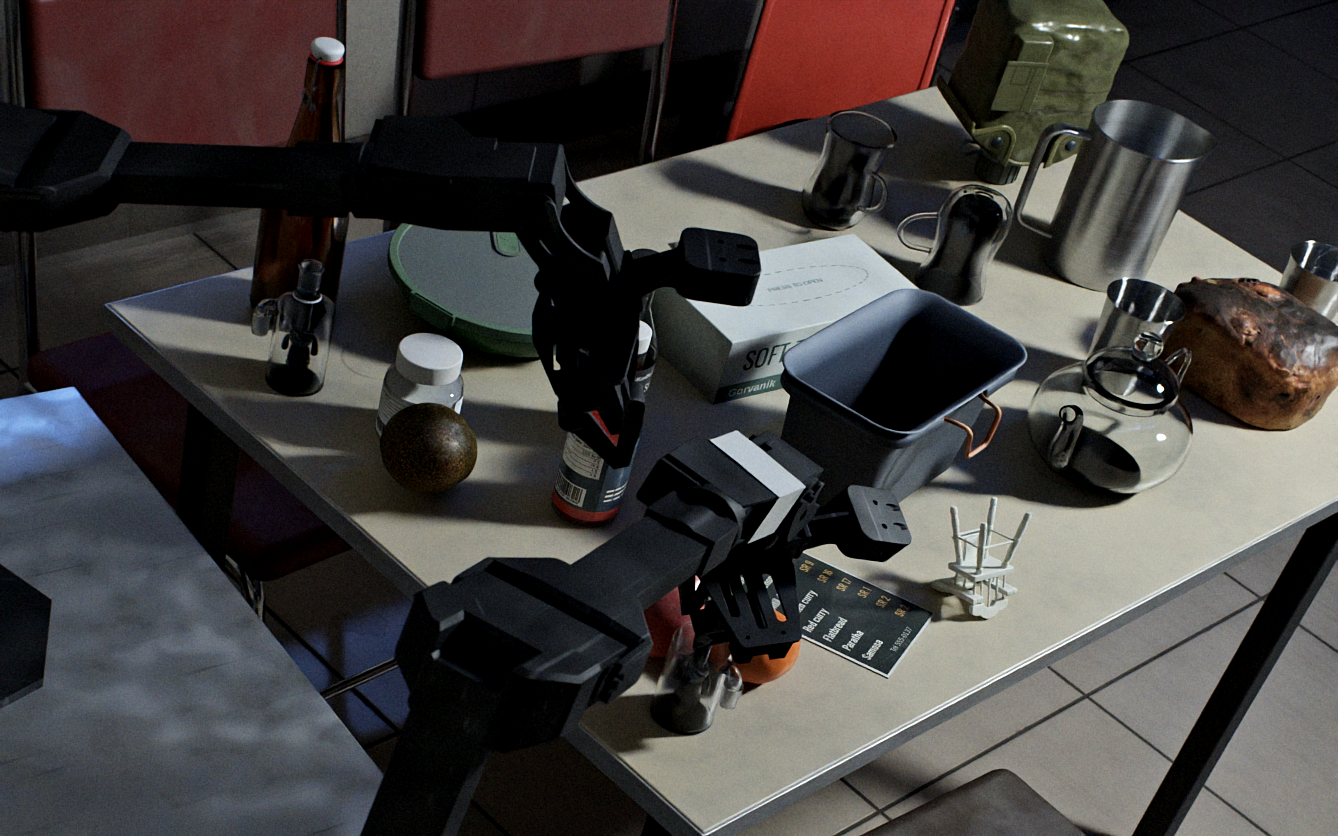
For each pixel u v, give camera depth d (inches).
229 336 73.57
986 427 79.52
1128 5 184.22
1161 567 75.35
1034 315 86.22
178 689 63.37
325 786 61.76
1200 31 183.35
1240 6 189.02
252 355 73.06
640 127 150.67
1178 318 81.46
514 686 42.49
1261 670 97.05
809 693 66.42
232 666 64.53
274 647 65.51
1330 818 112.06
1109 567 74.69
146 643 64.49
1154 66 176.32
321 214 51.37
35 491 68.43
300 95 91.58
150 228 127.21
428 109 136.45
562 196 51.87
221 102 88.85
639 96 149.72
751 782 62.96
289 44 89.90
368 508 68.43
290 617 106.31
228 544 83.34
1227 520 78.37
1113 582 74.09
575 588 46.19
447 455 66.97
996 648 70.04
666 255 53.03
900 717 66.51
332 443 70.48
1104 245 87.23
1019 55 87.26
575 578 46.54
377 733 101.71
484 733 42.91
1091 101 90.47
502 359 76.07
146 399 87.60
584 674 42.93
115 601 65.53
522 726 43.49
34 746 60.59
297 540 83.35
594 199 85.51
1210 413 83.56
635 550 48.80
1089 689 115.58
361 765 62.66
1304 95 178.17
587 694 43.53
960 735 110.56
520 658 43.18
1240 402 82.92
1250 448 82.30
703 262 52.56
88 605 65.16
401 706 103.38
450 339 76.28
